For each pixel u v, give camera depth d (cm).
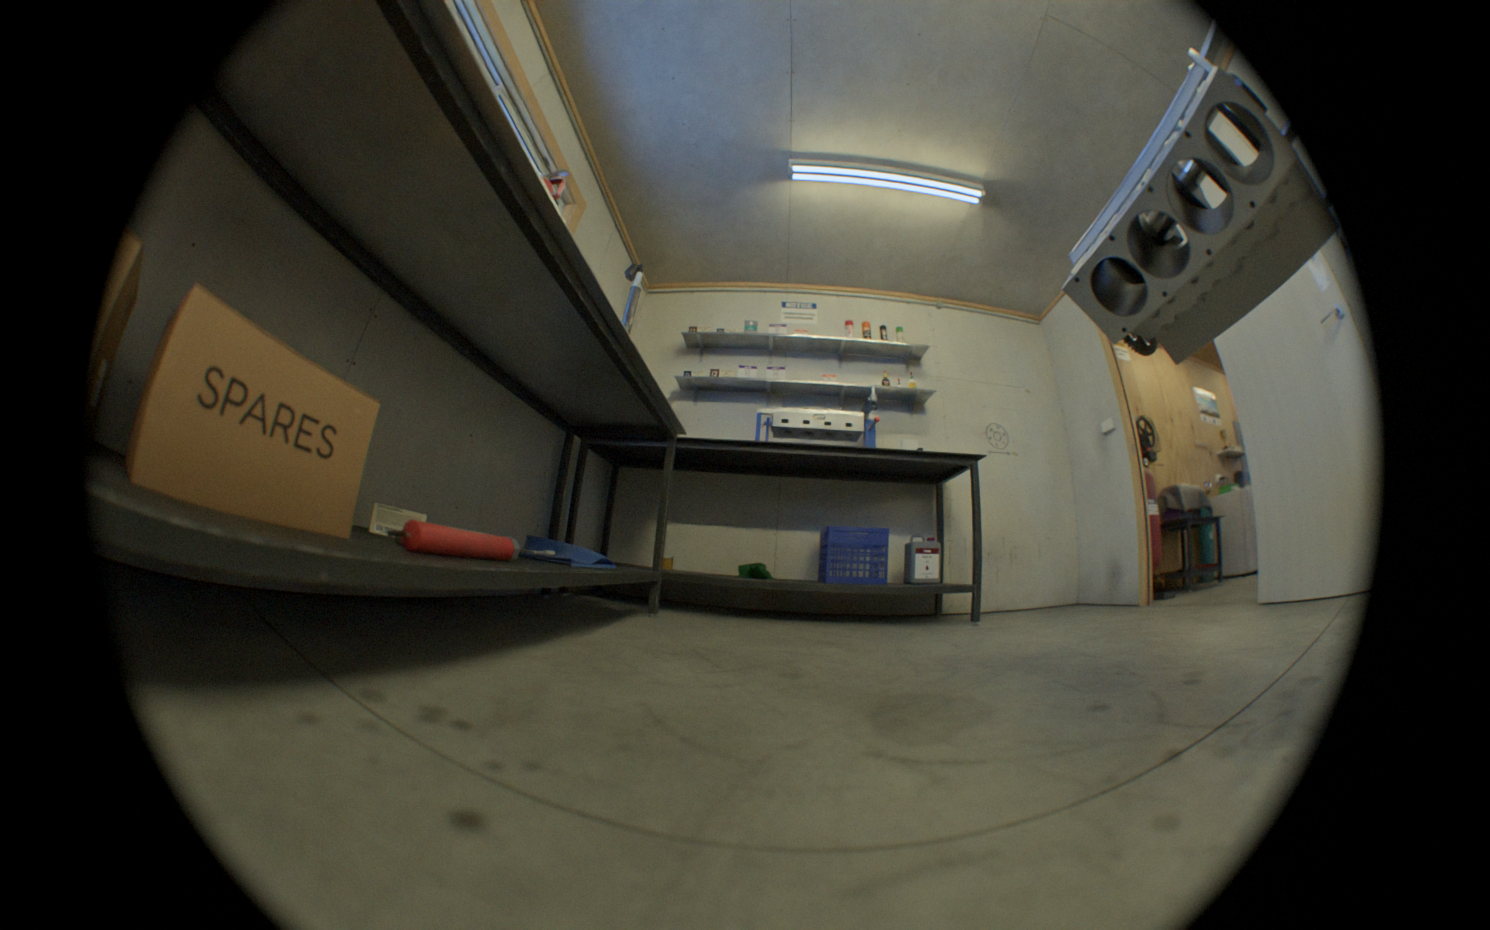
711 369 266.5
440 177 51.2
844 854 23.6
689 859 22.9
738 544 249.6
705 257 277.8
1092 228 47.9
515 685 58.2
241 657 21.3
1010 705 56.7
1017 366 265.0
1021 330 273.5
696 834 26.9
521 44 94.2
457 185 54.2
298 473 33.8
